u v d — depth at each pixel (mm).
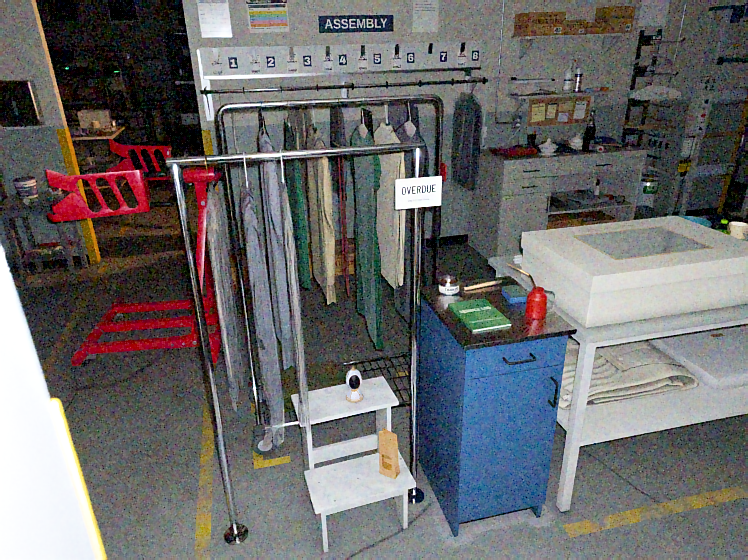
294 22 4134
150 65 12686
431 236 5123
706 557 2052
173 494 2386
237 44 4098
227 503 2103
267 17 4076
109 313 3738
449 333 1919
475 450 1969
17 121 4275
